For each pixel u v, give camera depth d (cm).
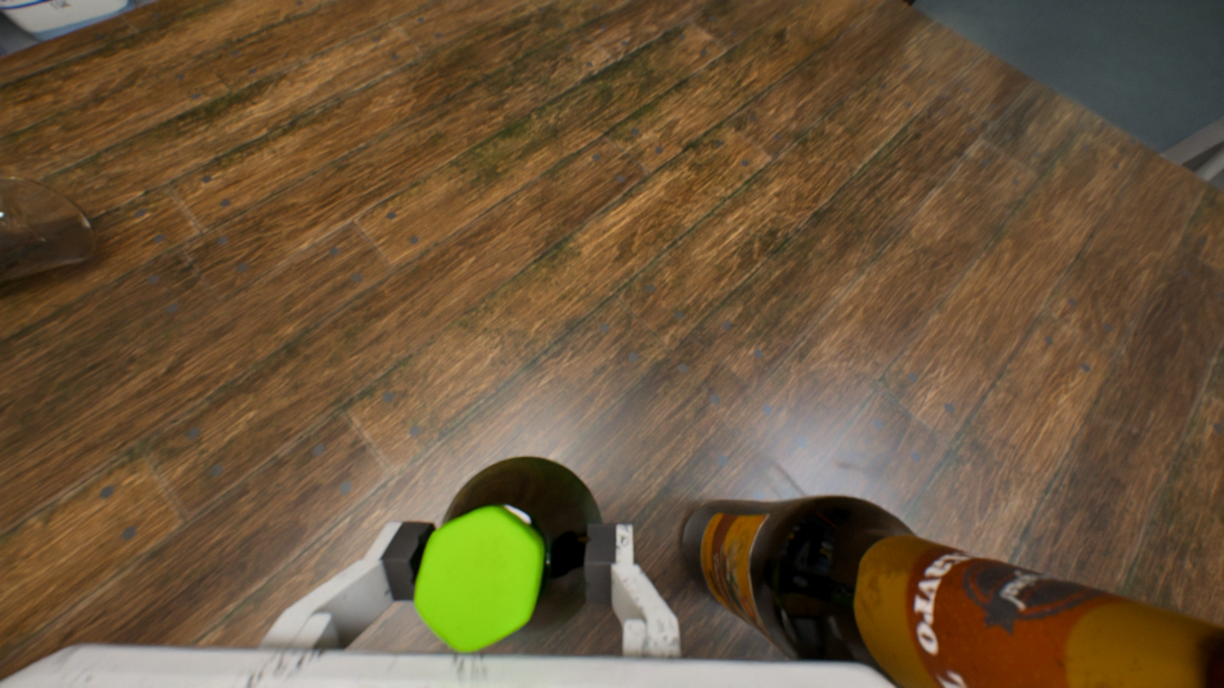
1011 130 49.2
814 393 35.3
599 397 33.9
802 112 47.9
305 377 32.9
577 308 36.7
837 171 44.9
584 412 33.3
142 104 41.9
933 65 52.8
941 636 10.2
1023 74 53.3
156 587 27.2
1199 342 39.8
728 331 36.9
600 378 34.5
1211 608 31.1
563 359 34.9
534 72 47.4
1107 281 41.8
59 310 33.5
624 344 35.8
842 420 34.6
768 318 37.6
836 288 39.3
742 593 18.7
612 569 12.5
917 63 52.7
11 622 26.0
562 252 38.8
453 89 45.6
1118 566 31.7
